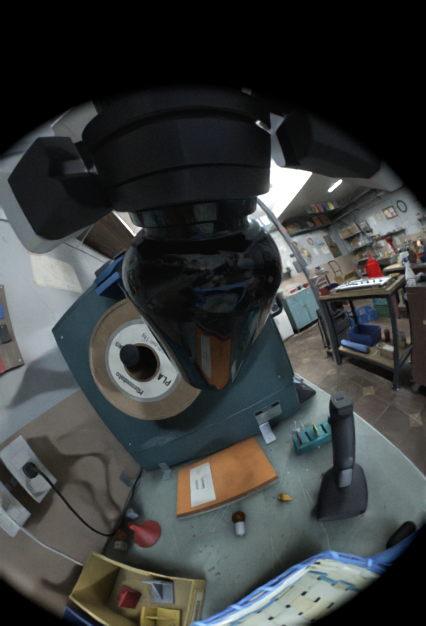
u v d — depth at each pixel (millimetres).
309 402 332
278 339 284
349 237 1945
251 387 313
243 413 329
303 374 1706
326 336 1537
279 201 1602
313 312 2712
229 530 169
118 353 239
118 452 440
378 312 1280
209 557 130
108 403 352
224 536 161
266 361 297
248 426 337
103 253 1050
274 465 249
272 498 188
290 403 315
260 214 2099
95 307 295
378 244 1192
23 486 122
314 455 209
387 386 650
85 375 338
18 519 69
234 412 330
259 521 161
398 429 367
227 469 296
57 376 361
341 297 908
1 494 72
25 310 298
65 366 404
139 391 253
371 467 103
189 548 157
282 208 1693
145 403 258
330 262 2660
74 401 385
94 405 358
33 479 149
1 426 154
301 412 324
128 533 217
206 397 326
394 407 489
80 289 615
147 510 277
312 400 330
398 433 351
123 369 246
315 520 108
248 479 245
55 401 323
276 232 2684
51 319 401
